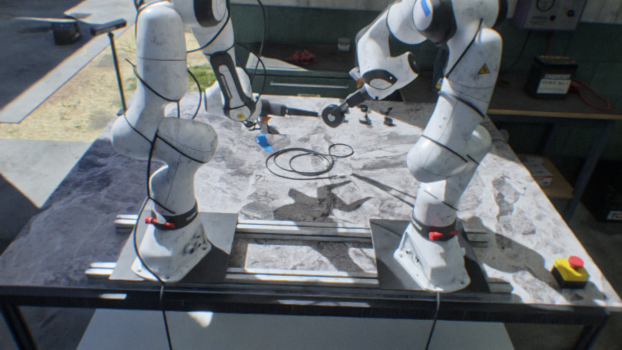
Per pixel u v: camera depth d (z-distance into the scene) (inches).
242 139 75.14
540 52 109.88
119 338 70.24
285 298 47.81
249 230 54.47
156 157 42.74
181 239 46.82
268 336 71.97
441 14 37.17
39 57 190.07
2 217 105.56
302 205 61.12
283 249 53.81
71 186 61.92
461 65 38.27
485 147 44.53
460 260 47.38
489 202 63.97
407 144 76.69
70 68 181.93
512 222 60.45
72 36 205.07
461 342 72.95
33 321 82.46
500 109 94.09
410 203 62.79
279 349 70.12
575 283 50.42
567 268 50.58
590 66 111.95
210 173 66.32
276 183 65.09
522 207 63.39
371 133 79.30
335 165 69.95
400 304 47.96
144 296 47.04
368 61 52.98
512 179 69.30
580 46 109.15
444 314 48.17
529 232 58.89
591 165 103.23
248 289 48.41
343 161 71.05
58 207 58.06
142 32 38.88
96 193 60.92
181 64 40.58
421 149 41.54
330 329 73.70
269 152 72.14
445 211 46.05
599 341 85.38
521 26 100.66
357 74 59.74
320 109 86.27
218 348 69.70
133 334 70.97
